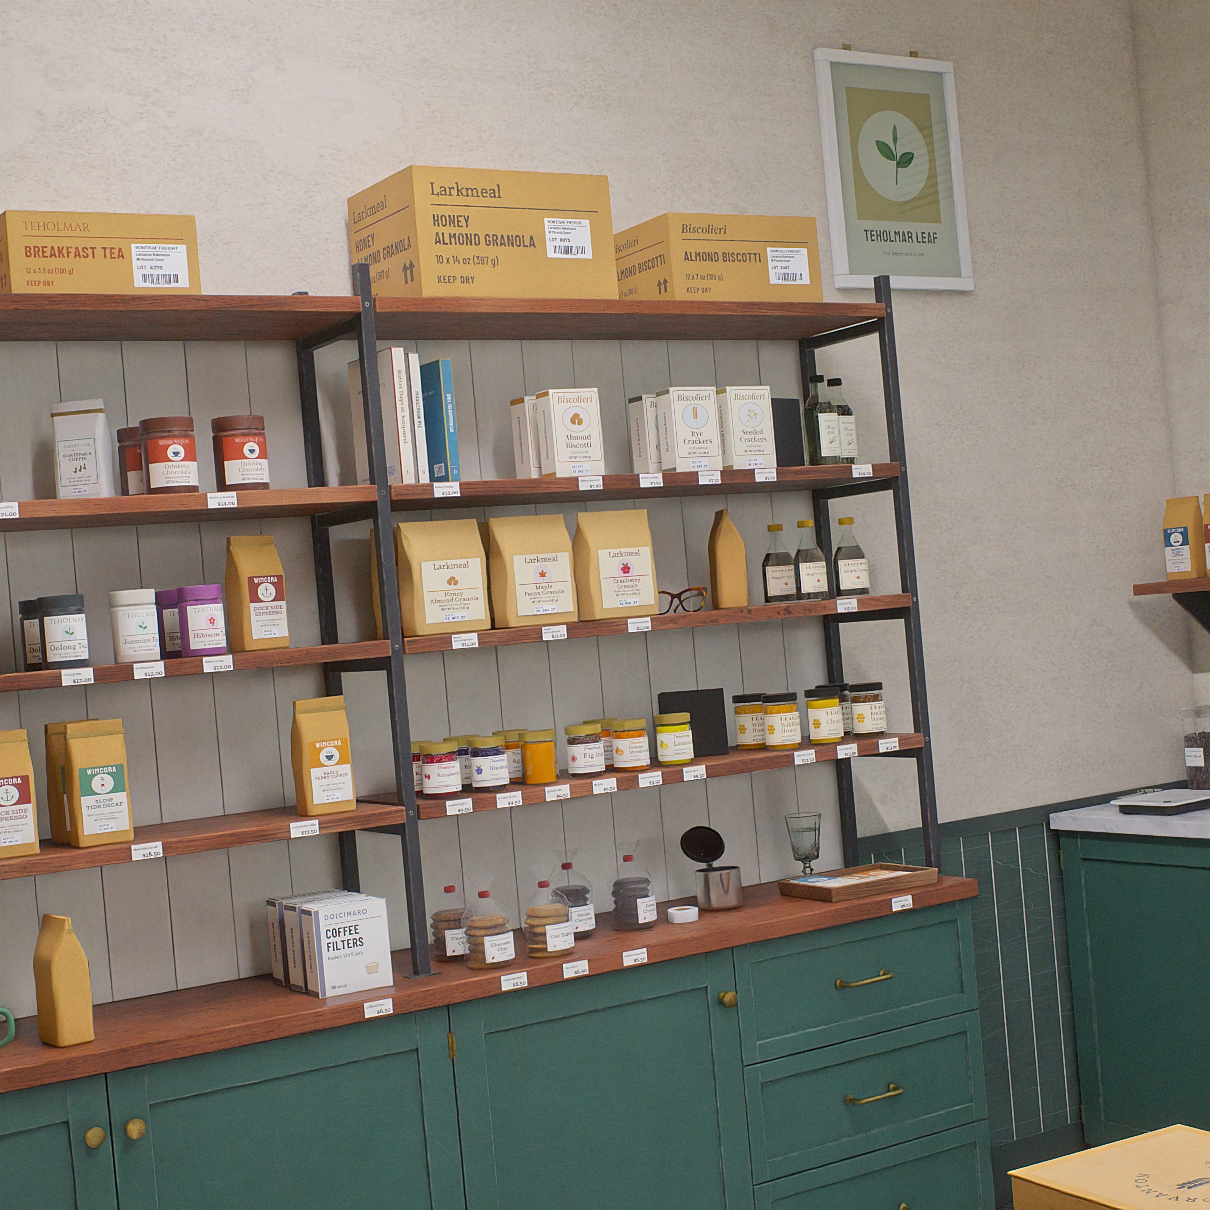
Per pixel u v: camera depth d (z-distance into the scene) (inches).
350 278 146.09
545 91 156.02
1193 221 188.22
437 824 147.12
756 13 167.77
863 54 172.72
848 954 149.15
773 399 155.92
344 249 145.94
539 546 140.96
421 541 136.31
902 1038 151.23
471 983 130.73
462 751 141.13
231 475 128.77
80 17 135.97
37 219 122.49
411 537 136.13
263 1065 123.48
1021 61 184.38
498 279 139.25
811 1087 146.66
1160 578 190.77
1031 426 182.53
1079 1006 179.29
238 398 140.38
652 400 150.96
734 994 141.52
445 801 134.37
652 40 161.82
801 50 170.20
